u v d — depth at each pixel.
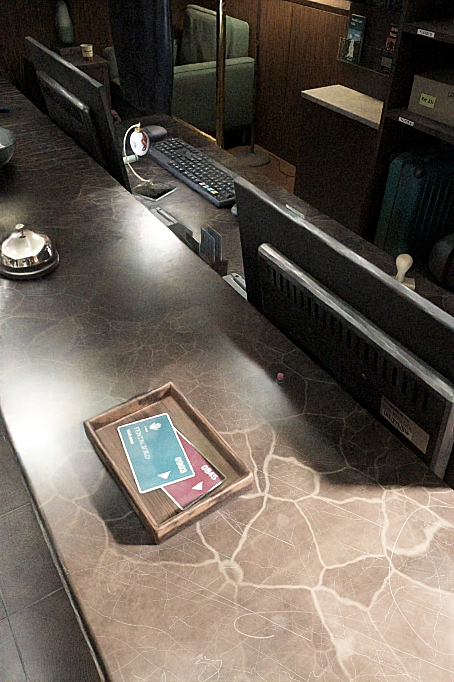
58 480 0.521
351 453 0.551
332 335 0.661
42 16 3.765
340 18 3.071
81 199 0.975
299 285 0.676
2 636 1.448
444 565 0.462
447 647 0.413
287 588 0.445
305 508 0.502
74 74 1.161
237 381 0.628
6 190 0.998
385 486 0.522
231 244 1.254
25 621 1.478
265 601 0.437
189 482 0.515
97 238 0.871
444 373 0.545
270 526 0.488
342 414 0.591
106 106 1.095
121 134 1.779
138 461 0.531
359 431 0.573
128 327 0.700
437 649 0.411
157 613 0.429
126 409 0.572
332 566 0.460
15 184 1.018
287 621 0.425
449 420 0.539
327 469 0.536
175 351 0.666
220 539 0.477
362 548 0.473
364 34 2.922
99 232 0.885
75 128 1.269
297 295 0.692
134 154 1.601
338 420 0.585
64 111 1.285
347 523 0.491
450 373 0.537
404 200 2.563
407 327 0.563
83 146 1.280
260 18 3.367
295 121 3.689
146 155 1.648
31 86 3.928
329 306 0.638
